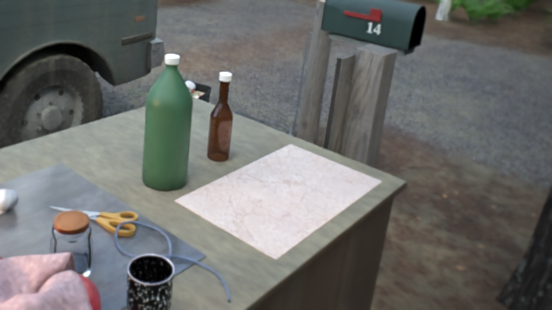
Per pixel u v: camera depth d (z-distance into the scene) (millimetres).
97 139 1503
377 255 1442
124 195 1234
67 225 925
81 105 3376
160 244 1065
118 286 942
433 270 2754
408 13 2664
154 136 1228
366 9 2798
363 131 1664
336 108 1638
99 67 3543
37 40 2984
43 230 1080
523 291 2470
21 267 839
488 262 2854
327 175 1394
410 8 2674
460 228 3148
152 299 817
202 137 1567
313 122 3882
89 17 3206
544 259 2403
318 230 1157
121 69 3527
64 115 3330
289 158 1472
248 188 1301
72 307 766
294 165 1435
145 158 1266
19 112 3048
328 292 1242
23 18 2889
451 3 9534
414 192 3519
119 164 1373
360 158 1686
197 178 1334
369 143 1662
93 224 1112
